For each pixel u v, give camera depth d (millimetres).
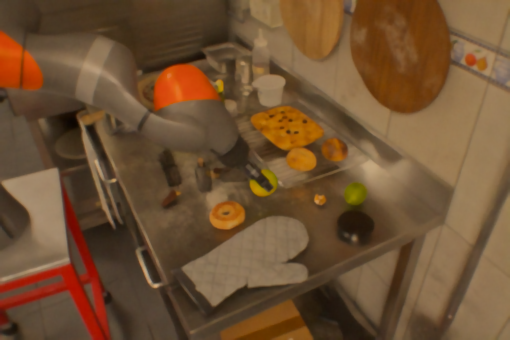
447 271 1198
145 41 1759
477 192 1018
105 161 2034
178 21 1774
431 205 1128
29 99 1668
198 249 1044
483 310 1116
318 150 1342
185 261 1016
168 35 1791
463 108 978
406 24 988
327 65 1407
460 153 1028
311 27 1330
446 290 1226
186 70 864
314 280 981
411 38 988
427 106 1076
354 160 1298
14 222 1241
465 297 1163
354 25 1150
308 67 1513
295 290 967
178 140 856
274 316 1512
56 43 787
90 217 2159
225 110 929
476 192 1021
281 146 1284
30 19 819
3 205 1212
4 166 2801
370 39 1112
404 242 1085
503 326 1070
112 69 814
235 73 1653
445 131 1049
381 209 1131
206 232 1086
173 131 841
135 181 1251
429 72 972
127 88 823
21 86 798
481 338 1153
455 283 1183
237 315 914
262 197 1182
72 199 2131
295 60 1575
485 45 876
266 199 1175
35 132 1760
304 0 1318
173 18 1761
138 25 1710
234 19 1927
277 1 1534
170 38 1798
